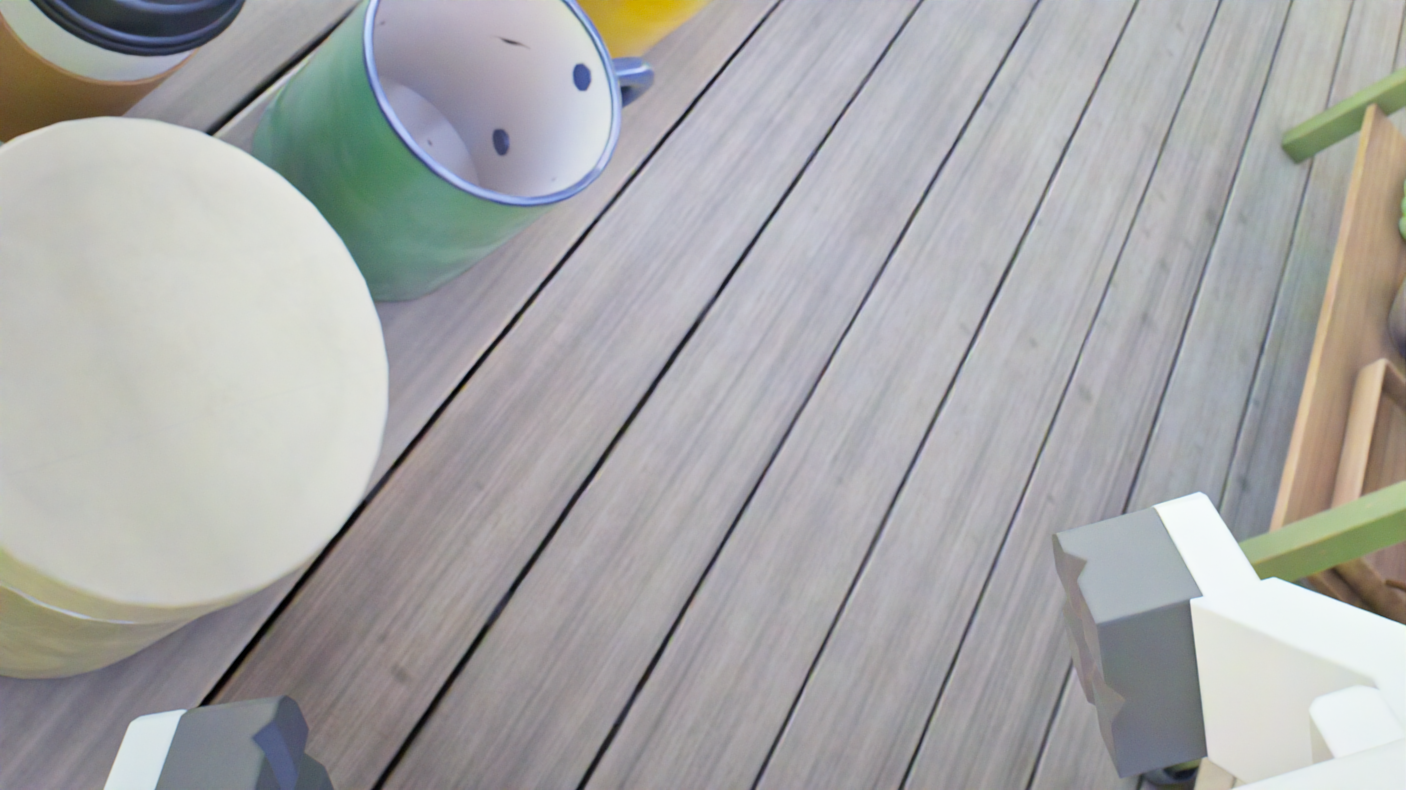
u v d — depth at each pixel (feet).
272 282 1.179
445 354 1.626
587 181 1.519
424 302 1.638
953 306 6.270
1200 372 7.247
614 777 4.259
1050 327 6.636
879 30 6.779
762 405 5.334
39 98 1.253
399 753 3.905
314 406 1.155
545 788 4.095
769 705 4.751
